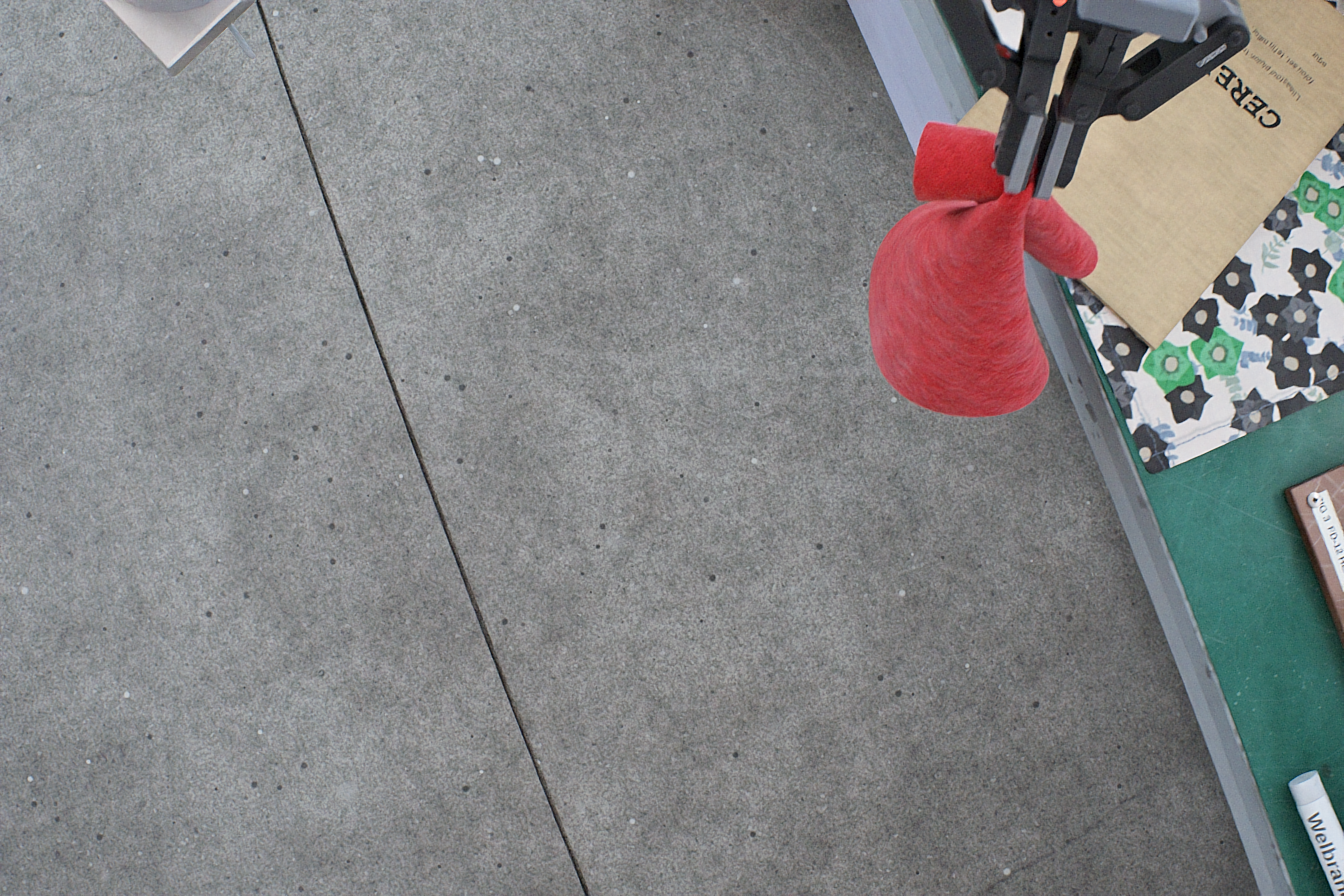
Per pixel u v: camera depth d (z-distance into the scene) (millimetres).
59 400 1565
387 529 1553
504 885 1515
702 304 1580
